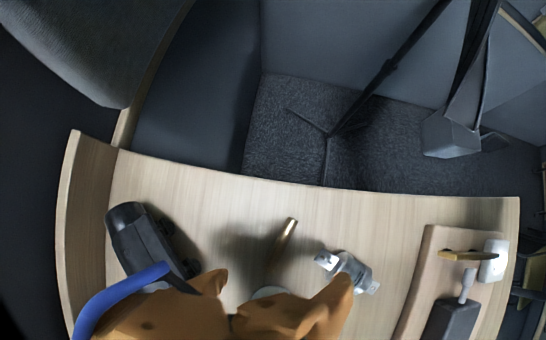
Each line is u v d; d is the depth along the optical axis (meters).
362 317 0.154
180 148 0.349
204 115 0.450
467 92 0.230
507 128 1.371
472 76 0.242
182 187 0.165
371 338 0.147
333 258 0.154
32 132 0.067
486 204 0.210
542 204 1.379
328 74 1.168
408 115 1.301
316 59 1.050
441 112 1.083
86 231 0.106
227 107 0.632
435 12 0.299
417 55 0.884
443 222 0.194
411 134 1.264
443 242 0.169
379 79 0.538
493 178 1.305
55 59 0.059
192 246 0.152
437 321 0.129
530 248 1.195
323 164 1.118
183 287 0.060
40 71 0.066
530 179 1.417
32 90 0.062
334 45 0.929
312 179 1.086
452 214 0.198
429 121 1.202
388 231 0.183
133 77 0.137
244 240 0.162
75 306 0.064
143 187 0.157
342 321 0.066
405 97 1.274
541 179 1.470
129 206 0.123
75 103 0.114
